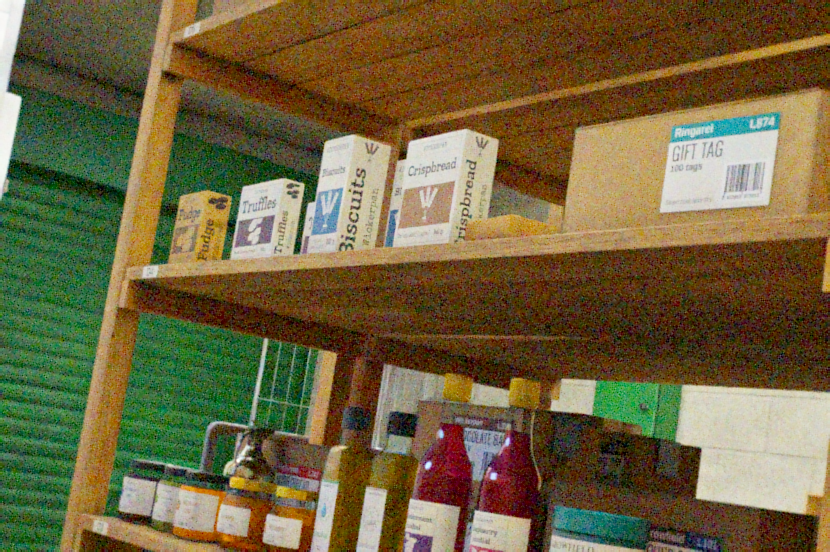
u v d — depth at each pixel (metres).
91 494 2.043
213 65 2.159
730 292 1.332
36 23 5.454
